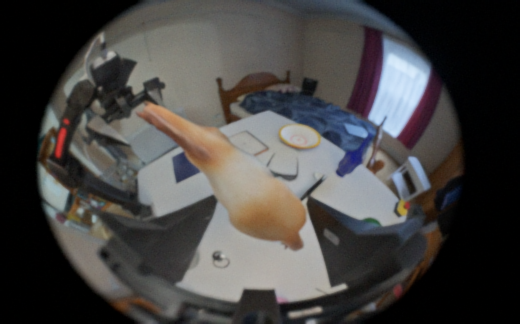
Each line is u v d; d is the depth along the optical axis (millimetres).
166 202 412
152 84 109
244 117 1608
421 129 547
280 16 712
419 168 548
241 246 305
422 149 659
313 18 647
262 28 922
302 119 1256
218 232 338
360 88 1278
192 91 1354
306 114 1326
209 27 653
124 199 241
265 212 65
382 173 1233
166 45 611
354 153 336
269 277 225
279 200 67
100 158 890
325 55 1382
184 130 74
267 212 65
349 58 1052
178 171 517
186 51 837
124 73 81
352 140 982
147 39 371
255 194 69
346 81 1508
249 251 292
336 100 2015
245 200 69
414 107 513
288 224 67
